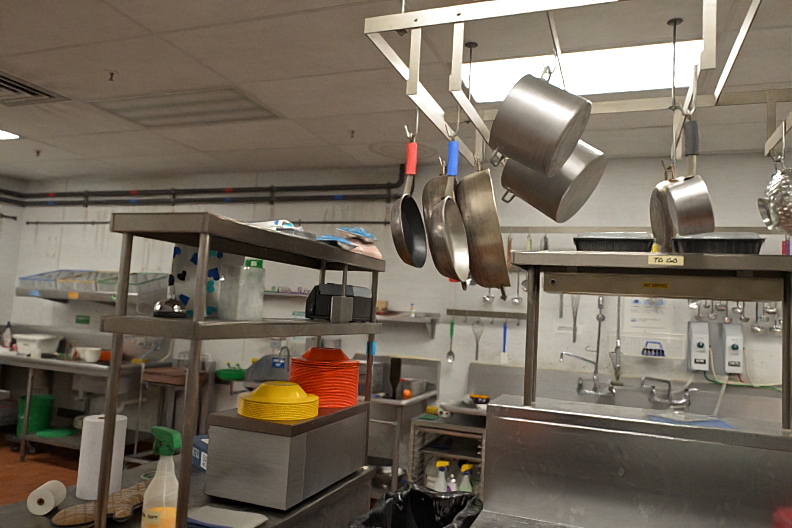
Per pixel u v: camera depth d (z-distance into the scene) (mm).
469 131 3911
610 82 2991
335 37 2666
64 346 6094
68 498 1755
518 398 2023
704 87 2978
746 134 3660
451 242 1936
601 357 4239
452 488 3800
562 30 2481
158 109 3836
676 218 1500
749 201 4000
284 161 5020
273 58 2932
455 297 4672
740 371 3819
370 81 3154
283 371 5139
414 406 4704
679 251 1690
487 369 4474
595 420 1746
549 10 1651
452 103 3413
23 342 5885
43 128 4433
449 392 4613
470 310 4526
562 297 4303
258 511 1738
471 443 4366
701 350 3912
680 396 3970
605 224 4320
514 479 1813
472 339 4590
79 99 3717
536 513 1780
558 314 4376
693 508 1633
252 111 3767
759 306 3917
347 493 2076
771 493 1572
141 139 4581
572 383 4226
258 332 1556
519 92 1838
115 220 1456
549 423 1795
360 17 2470
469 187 2048
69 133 4530
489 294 4556
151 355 5675
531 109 1813
